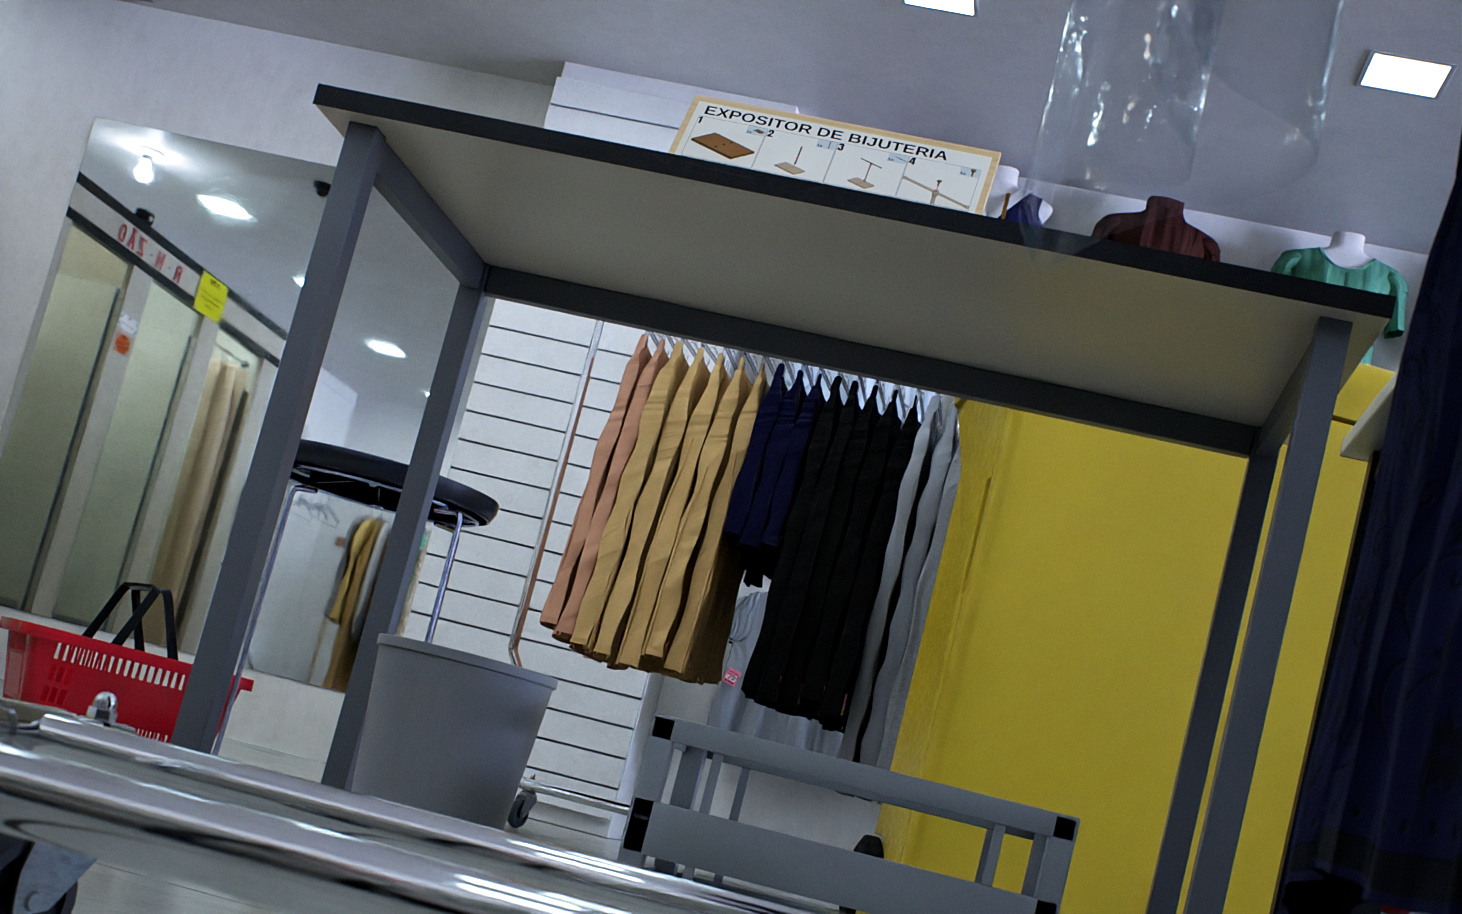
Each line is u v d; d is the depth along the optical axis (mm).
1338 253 6256
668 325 2643
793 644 4433
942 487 4493
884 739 4373
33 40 7233
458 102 6964
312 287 2182
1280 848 3532
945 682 3528
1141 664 3544
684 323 2640
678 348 4679
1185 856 2436
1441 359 723
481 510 3454
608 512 4549
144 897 1440
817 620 4443
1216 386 2380
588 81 6630
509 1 6256
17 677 3663
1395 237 6328
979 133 6347
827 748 6168
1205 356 2268
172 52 7148
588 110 6572
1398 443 802
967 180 2616
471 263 2630
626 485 4547
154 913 1360
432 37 6752
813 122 2689
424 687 2378
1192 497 3591
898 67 5986
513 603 6338
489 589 6356
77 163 7130
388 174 2279
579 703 6256
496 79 6958
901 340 2538
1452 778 569
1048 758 3505
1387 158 5741
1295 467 2003
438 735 2372
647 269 2510
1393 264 6421
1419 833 579
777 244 2259
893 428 4740
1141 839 3506
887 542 4618
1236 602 2477
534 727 2455
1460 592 602
